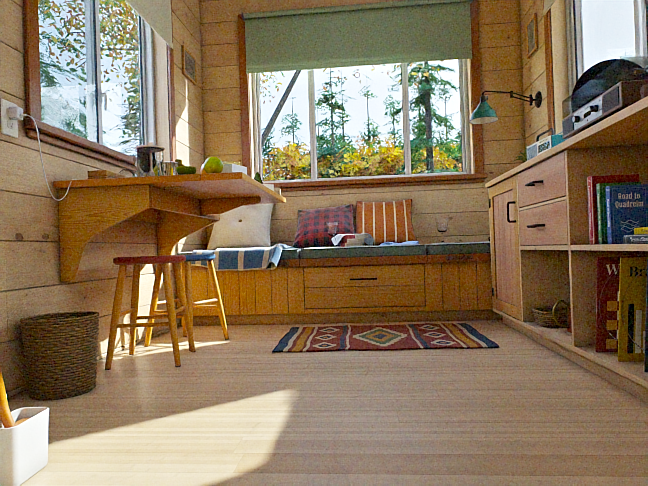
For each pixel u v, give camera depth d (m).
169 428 1.268
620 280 1.428
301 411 1.366
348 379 1.683
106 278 2.215
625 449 1.048
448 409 1.341
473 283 2.835
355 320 2.957
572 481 0.917
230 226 3.402
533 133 3.251
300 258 2.985
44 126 1.756
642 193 1.464
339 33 3.509
